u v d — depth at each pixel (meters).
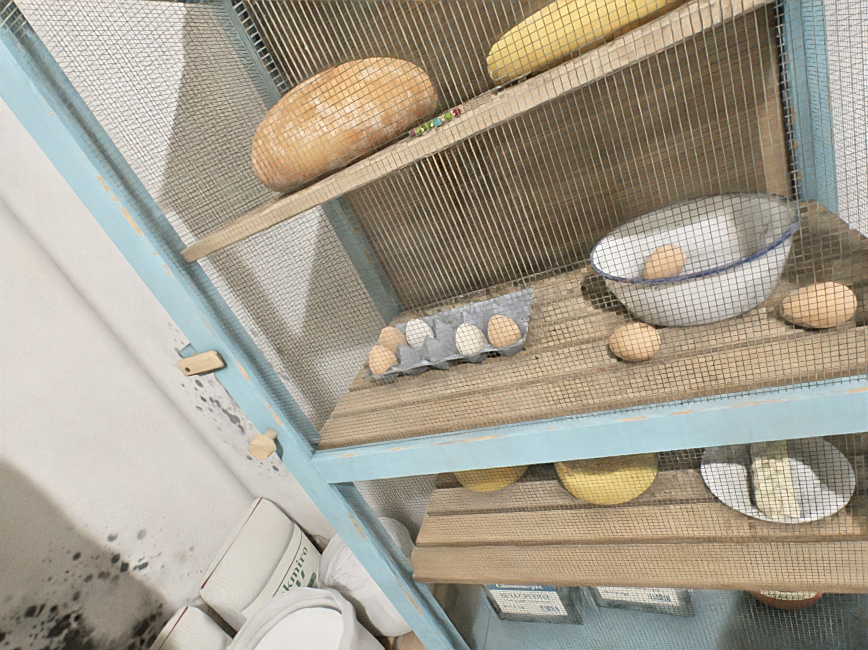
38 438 1.076
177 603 1.260
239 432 1.366
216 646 1.131
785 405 0.361
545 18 0.387
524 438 0.457
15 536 1.000
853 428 0.356
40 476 1.063
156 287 0.486
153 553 1.236
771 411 0.367
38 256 1.162
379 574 0.681
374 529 0.638
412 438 0.524
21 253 1.131
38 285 1.147
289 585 1.316
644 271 0.602
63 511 1.085
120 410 1.247
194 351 0.526
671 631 0.798
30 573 1.008
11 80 0.398
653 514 0.667
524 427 0.460
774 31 0.564
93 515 1.136
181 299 0.485
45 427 1.092
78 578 1.080
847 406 0.348
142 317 1.209
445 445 0.494
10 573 0.980
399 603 0.712
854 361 0.381
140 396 1.302
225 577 1.229
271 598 1.145
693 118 0.633
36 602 1.006
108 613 1.116
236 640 1.097
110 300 1.208
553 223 0.763
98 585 1.112
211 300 0.488
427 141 0.375
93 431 1.179
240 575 1.244
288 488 1.456
